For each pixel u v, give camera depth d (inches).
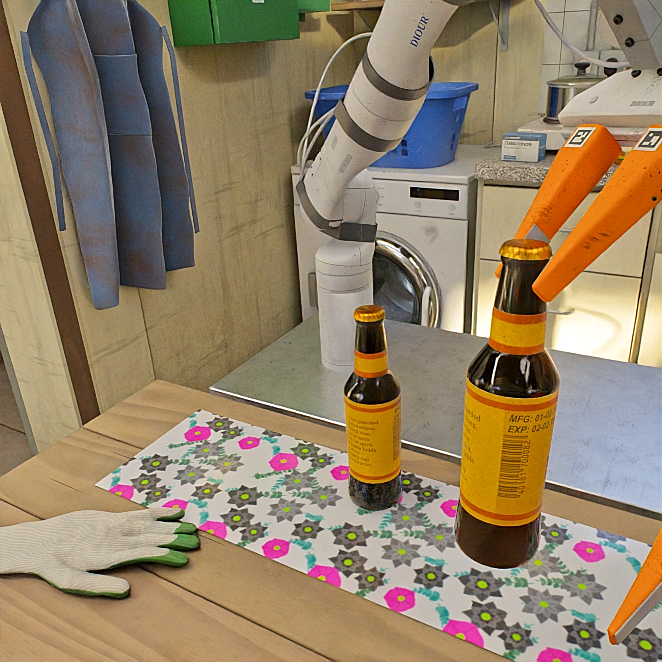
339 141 33.22
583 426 35.13
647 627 21.95
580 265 15.25
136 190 58.94
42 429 65.43
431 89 80.56
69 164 54.12
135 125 56.67
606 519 26.87
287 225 86.27
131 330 65.26
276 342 46.95
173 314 70.16
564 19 78.21
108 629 23.15
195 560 26.03
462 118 76.00
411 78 28.28
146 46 57.76
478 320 72.78
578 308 66.37
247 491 29.73
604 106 16.62
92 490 30.52
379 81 28.89
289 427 34.52
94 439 34.50
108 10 53.15
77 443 34.24
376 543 26.26
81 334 59.97
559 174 16.72
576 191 16.74
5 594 24.91
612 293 64.02
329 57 88.09
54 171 52.38
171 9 62.04
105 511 29.08
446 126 72.59
